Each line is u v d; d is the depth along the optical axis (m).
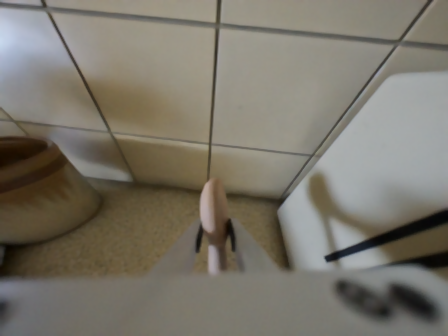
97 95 0.176
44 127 0.220
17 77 0.170
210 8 0.115
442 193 0.067
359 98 0.150
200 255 0.193
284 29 0.120
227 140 0.204
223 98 0.163
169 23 0.126
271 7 0.112
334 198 0.131
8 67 0.163
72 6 0.122
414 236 0.073
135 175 0.285
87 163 0.273
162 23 0.125
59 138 0.234
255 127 0.185
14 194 0.139
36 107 0.197
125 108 0.185
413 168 0.079
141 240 0.203
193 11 0.117
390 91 0.101
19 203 0.145
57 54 0.149
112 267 0.173
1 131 0.236
